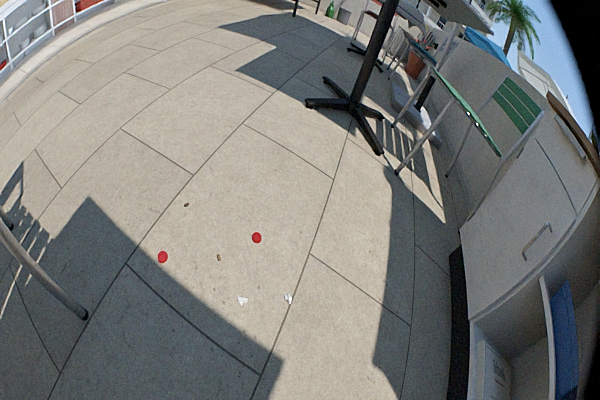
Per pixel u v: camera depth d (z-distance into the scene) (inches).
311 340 19.62
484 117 36.78
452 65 60.65
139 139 26.98
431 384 18.93
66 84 32.41
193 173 25.81
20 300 13.74
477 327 17.44
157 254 20.40
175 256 20.73
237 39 51.73
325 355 19.17
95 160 24.01
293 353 18.80
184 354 16.98
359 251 25.47
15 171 20.02
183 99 32.86
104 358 14.94
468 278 20.77
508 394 11.98
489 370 13.52
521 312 11.60
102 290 17.47
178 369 16.31
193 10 66.60
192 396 15.58
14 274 14.47
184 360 16.76
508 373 13.51
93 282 17.53
